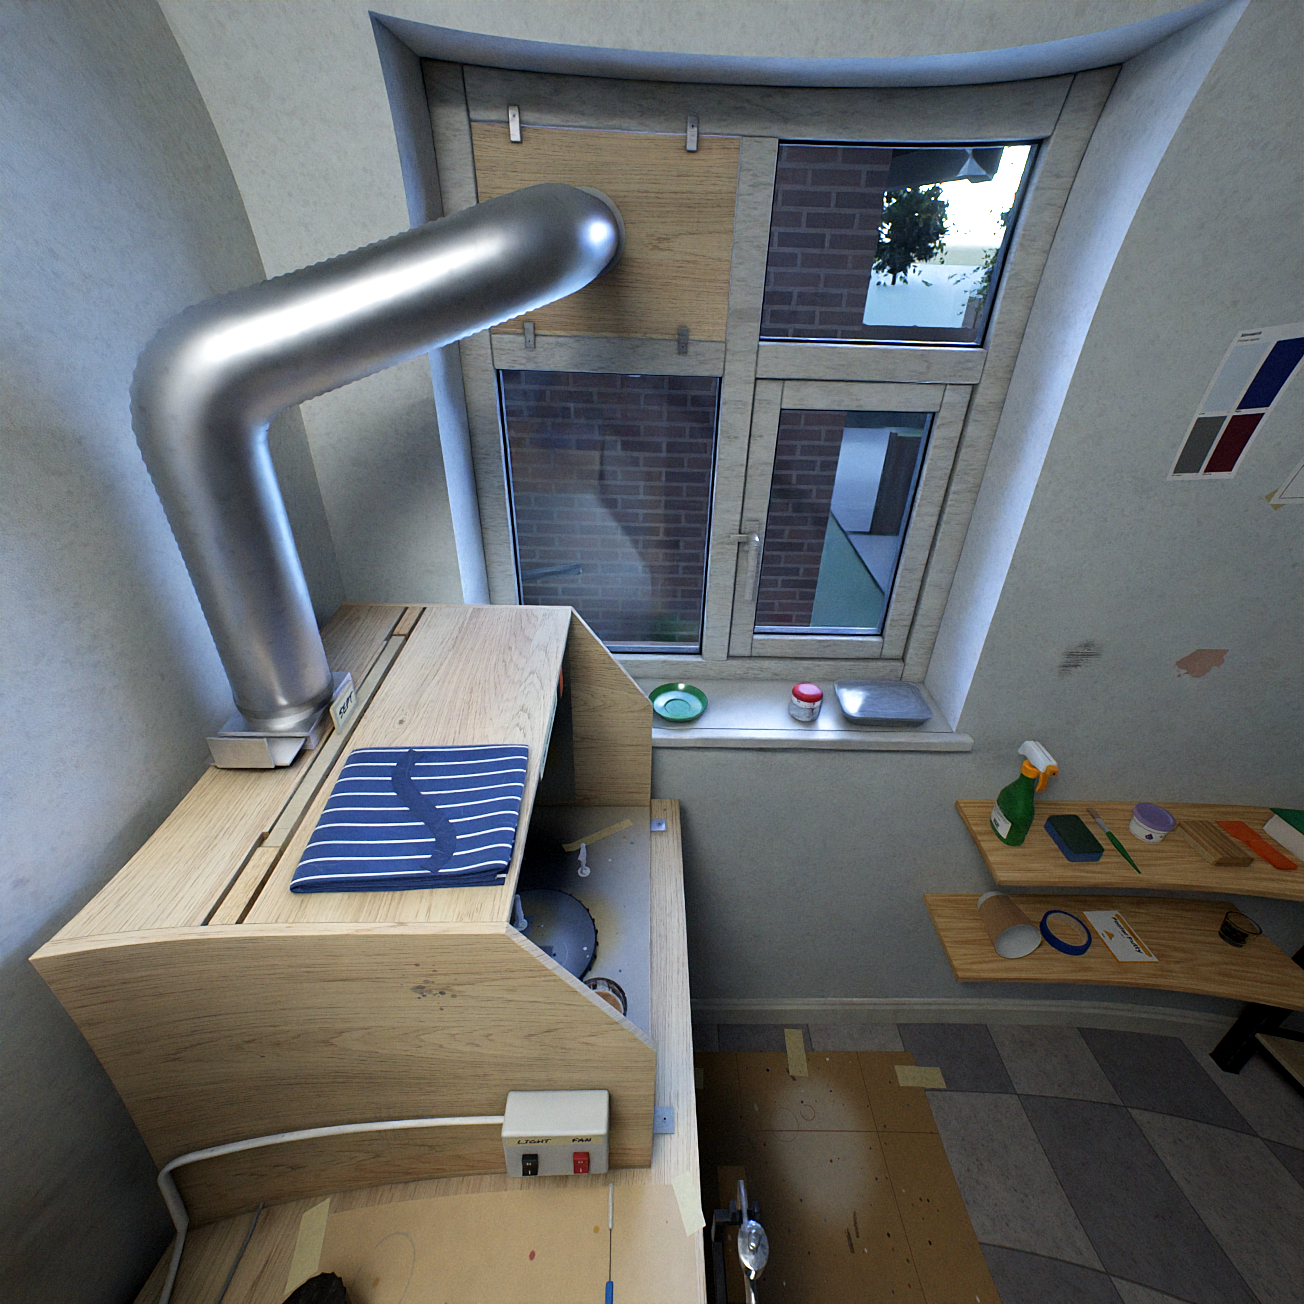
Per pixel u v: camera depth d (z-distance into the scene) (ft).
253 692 2.500
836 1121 5.502
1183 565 3.893
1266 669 4.288
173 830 2.260
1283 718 4.493
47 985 2.098
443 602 3.883
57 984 1.986
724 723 4.475
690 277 3.568
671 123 3.221
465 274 2.097
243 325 1.968
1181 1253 5.236
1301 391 3.428
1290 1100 6.092
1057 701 4.382
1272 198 3.034
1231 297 3.196
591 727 4.050
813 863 5.129
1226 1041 6.071
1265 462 3.599
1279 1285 5.272
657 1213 2.664
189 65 2.714
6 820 1.923
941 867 5.188
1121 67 3.238
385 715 2.805
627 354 3.742
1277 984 4.931
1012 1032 6.185
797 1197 5.097
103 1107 2.363
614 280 3.565
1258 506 3.723
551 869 3.952
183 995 2.064
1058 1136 5.573
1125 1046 6.179
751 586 4.363
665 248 3.496
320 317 2.010
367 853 2.158
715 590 4.521
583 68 3.002
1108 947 4.982
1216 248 3.096
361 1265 2.581
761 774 4.648
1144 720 4.483
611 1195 2.686
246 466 2.159
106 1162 2.433
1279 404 3.452
